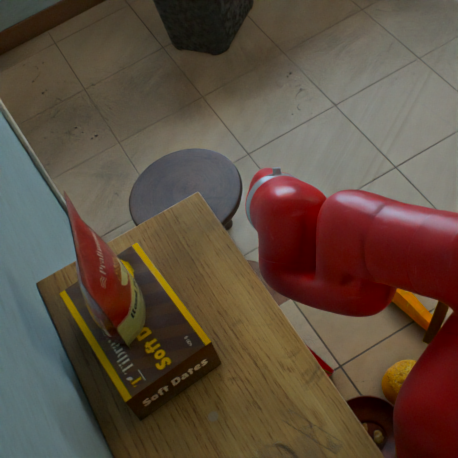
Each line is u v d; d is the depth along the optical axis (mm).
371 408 1121
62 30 3041
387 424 1106
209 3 2550
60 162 2611
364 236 695
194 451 655
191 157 2005
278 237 793
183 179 1971
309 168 2359
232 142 2492
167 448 662
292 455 635
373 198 722
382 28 2650
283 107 2533
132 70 2808
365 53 2597
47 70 2915
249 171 2405
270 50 2709
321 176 2331
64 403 595
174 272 768
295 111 2511
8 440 393
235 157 2452
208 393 683
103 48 2919
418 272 649
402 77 2496
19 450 403
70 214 627
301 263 805
